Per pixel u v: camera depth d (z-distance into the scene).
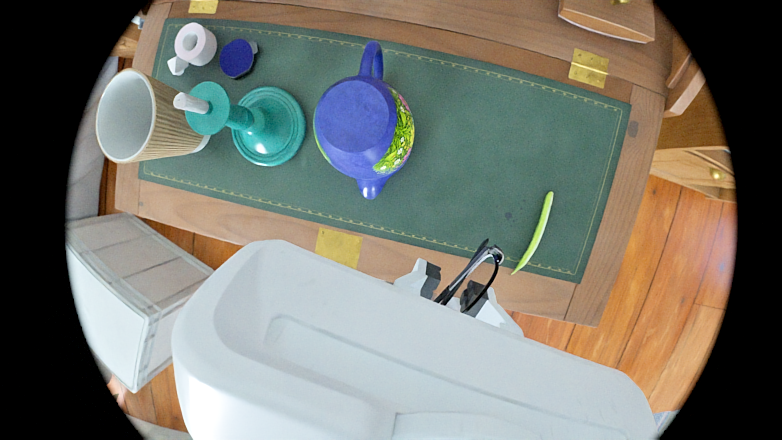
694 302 1.117
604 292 0.374
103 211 1.237
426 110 0.352
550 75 0.336
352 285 0.118
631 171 0.347
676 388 1.189
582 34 0.325
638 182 0.348
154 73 0.365
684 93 0.298
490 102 0.346
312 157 0.370
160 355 1.006
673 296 1.120
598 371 0.125
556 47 0.330
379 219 0.377
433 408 0.087
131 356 0.854
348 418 0.063
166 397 1.387
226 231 0.395
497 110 0.347
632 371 1.186
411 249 0.382
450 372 0.098
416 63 0.344
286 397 0.063
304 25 0.345
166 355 1.054
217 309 0.079
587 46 0.327
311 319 0.097
